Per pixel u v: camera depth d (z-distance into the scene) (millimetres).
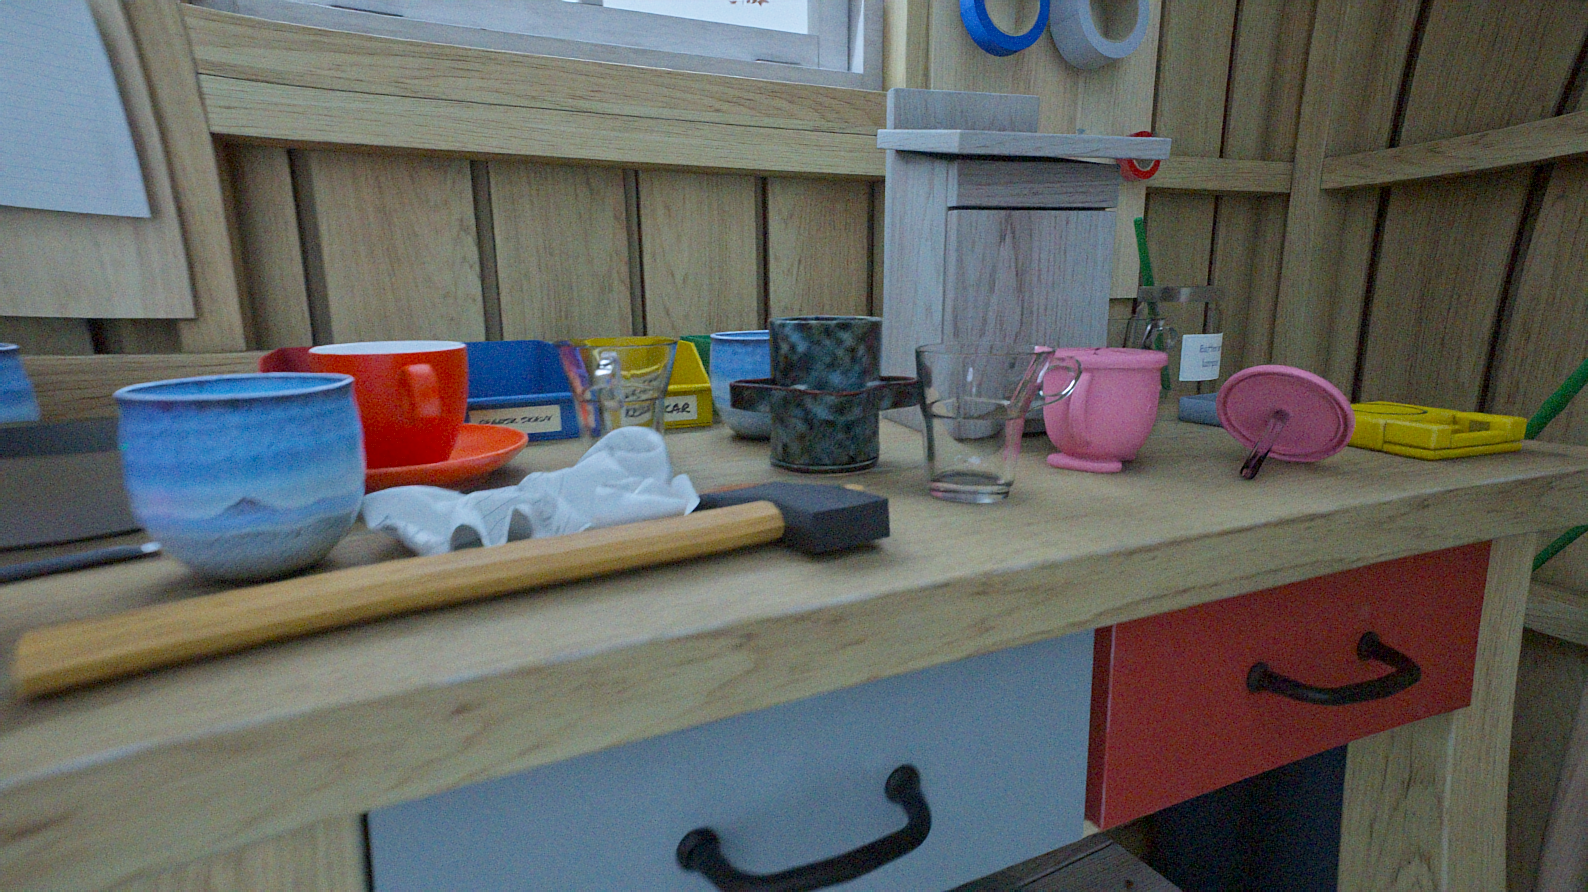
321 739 282
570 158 873
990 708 452
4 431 532
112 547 447
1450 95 1218
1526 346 1163
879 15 1042
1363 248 1321
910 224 737
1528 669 1203
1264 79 1372
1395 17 1271
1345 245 1344
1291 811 1147
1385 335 1304
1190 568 458
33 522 445
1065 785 488
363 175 852
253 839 280
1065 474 586
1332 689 523
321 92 769
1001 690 454
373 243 866
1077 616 427
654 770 371
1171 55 1280
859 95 996
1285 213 1379
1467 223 1206
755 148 951
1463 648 647
